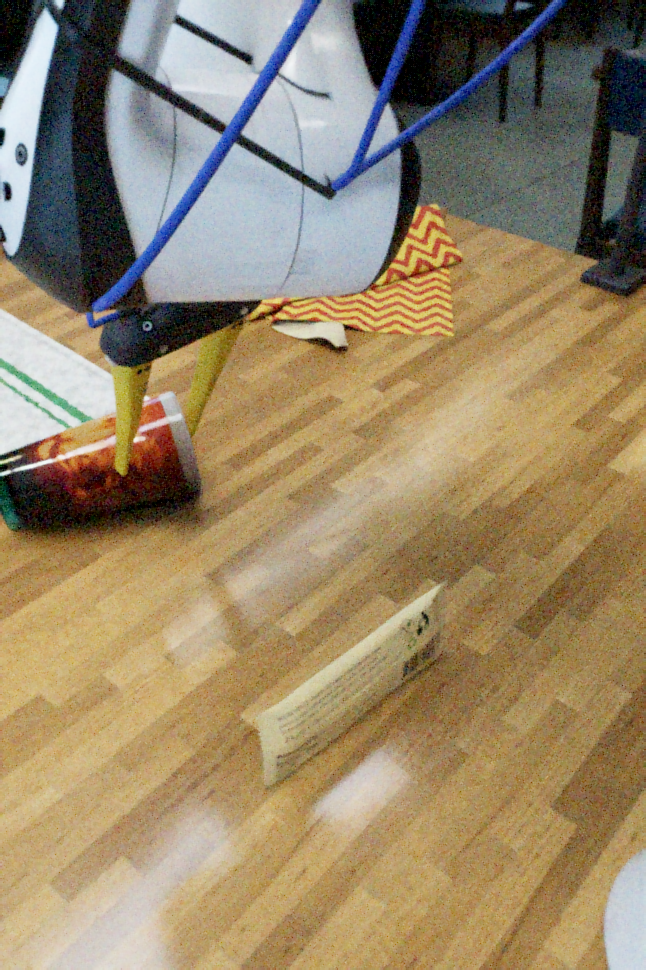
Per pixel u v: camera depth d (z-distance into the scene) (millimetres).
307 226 367
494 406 847
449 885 479
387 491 744
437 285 1046
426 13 4548
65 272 344
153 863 486
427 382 880
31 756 538
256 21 380
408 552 685
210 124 321
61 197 324
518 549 690
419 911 468
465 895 475
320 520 714
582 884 480
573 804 518
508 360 915
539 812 514
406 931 459
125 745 545
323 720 516
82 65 296
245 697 575
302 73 368
